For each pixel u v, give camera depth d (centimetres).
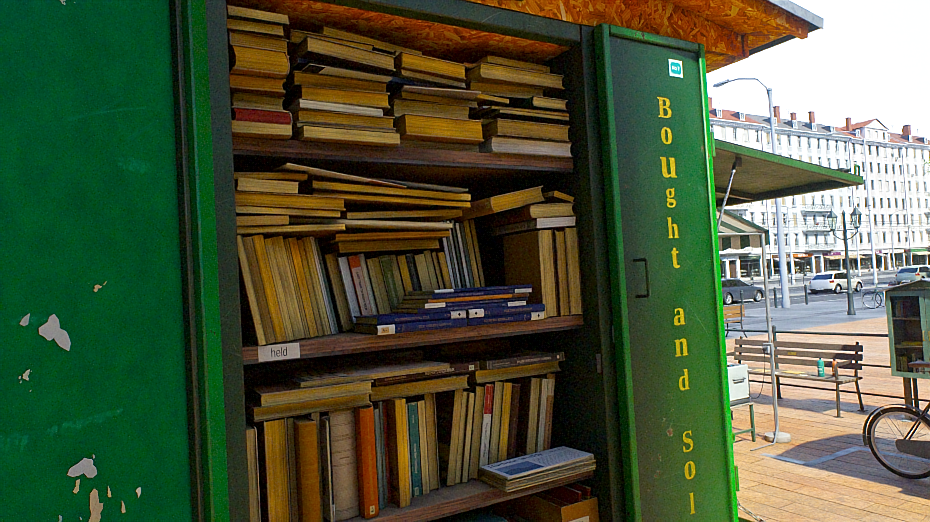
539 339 156.4
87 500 68.9
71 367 67.9
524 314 131.4
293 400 108.2
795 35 159.8
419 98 125.0
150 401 80.0
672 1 154.3
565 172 143.1
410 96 124.1
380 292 131.0
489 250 174.8
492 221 149.2
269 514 106.3
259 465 110.9
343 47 114.9
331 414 115.0
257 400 109.2
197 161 89.6
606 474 136.9
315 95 115.2
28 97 64.6
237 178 106.6
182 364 87.0
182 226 88.2
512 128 131.7
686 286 147.7
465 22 125.3
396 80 122.9
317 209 112.1
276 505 107.7
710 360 150.4
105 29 76.3
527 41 137.1
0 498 58.6
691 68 153.0
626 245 138.8
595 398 139.1
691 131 151.7
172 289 85.9
